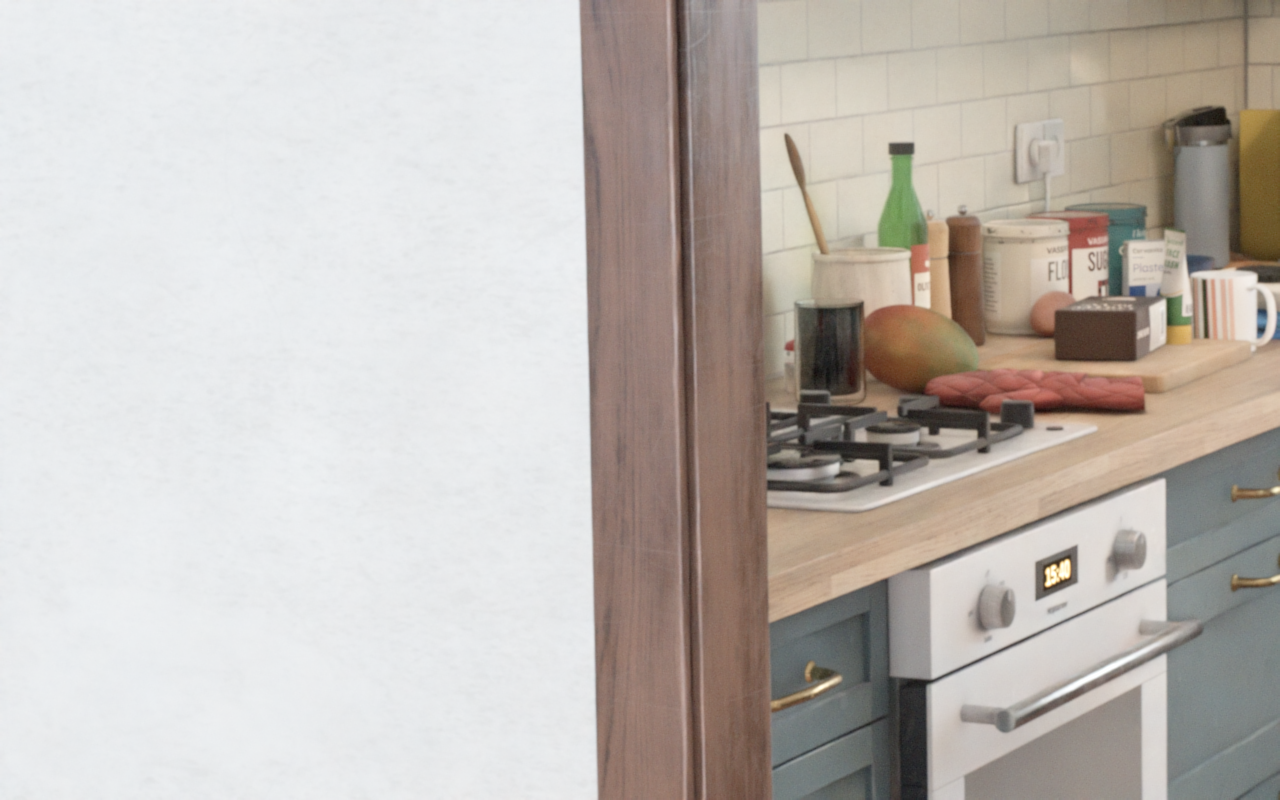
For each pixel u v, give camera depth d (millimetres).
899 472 3557
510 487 2531
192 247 2635
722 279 2476
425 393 2555
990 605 3485
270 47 2580
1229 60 5774
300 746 2646
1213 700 4210
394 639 2594
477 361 2531
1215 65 5721
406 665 2592
